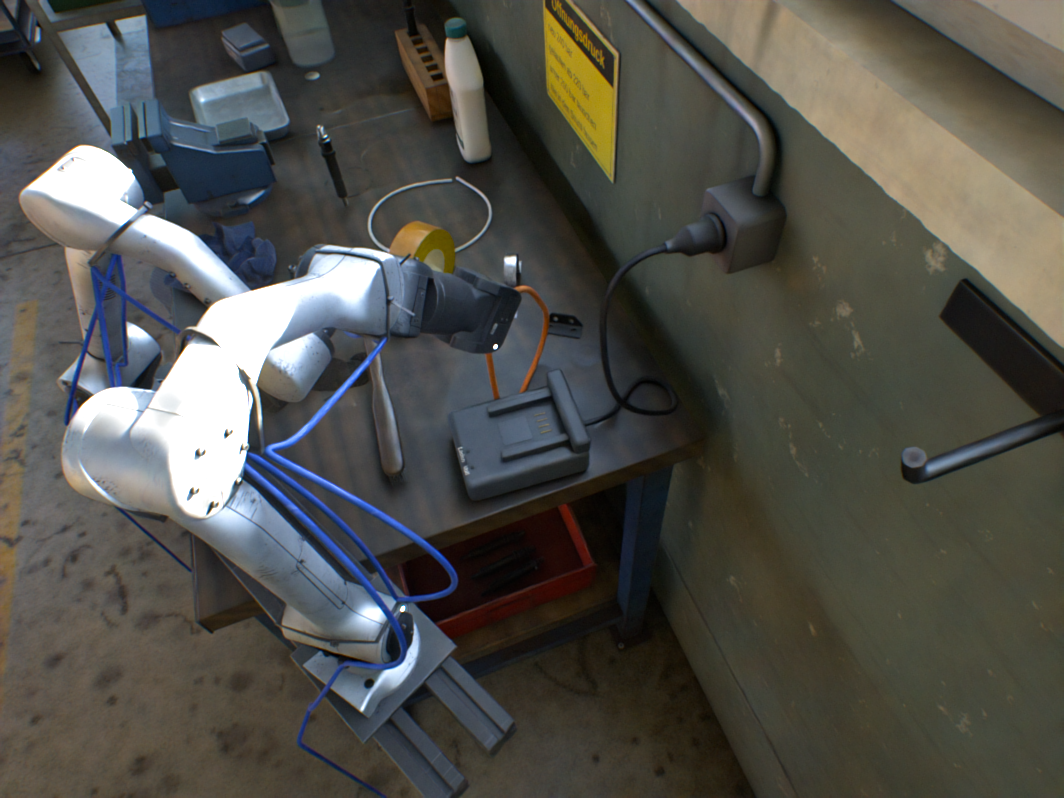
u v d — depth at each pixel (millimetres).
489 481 901
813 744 1096
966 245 519
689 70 808
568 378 1055
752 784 1479
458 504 938
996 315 506
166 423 372
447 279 704
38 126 3214
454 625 1473
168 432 369
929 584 689
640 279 1162
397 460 943
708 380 1030
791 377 807
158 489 369
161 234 616
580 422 909
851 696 922
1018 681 616
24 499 2031
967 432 577
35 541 1948
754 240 727
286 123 1458
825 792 1113
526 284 1180
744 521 1070
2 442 2158
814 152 646
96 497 388
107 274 675
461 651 1516
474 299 744
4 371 2332
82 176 607
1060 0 460
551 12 1153
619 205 1147
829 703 992
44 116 3262
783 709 1169
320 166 1414
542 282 1180
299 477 979
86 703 1681
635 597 1472
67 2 2461
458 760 1557
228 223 1322
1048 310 473
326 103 1552
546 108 1349
